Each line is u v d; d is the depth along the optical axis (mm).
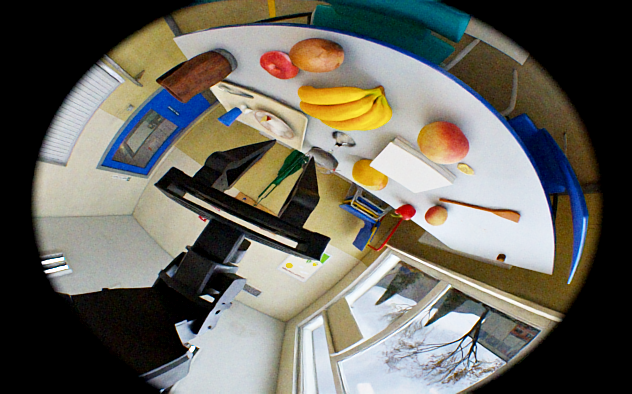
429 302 839
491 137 142
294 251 113
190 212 2051
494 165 181
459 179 289
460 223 466
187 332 55
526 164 119
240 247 178
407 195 563
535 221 164
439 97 146
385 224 2204
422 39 129
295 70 212
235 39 138
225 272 111
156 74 686
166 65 666
